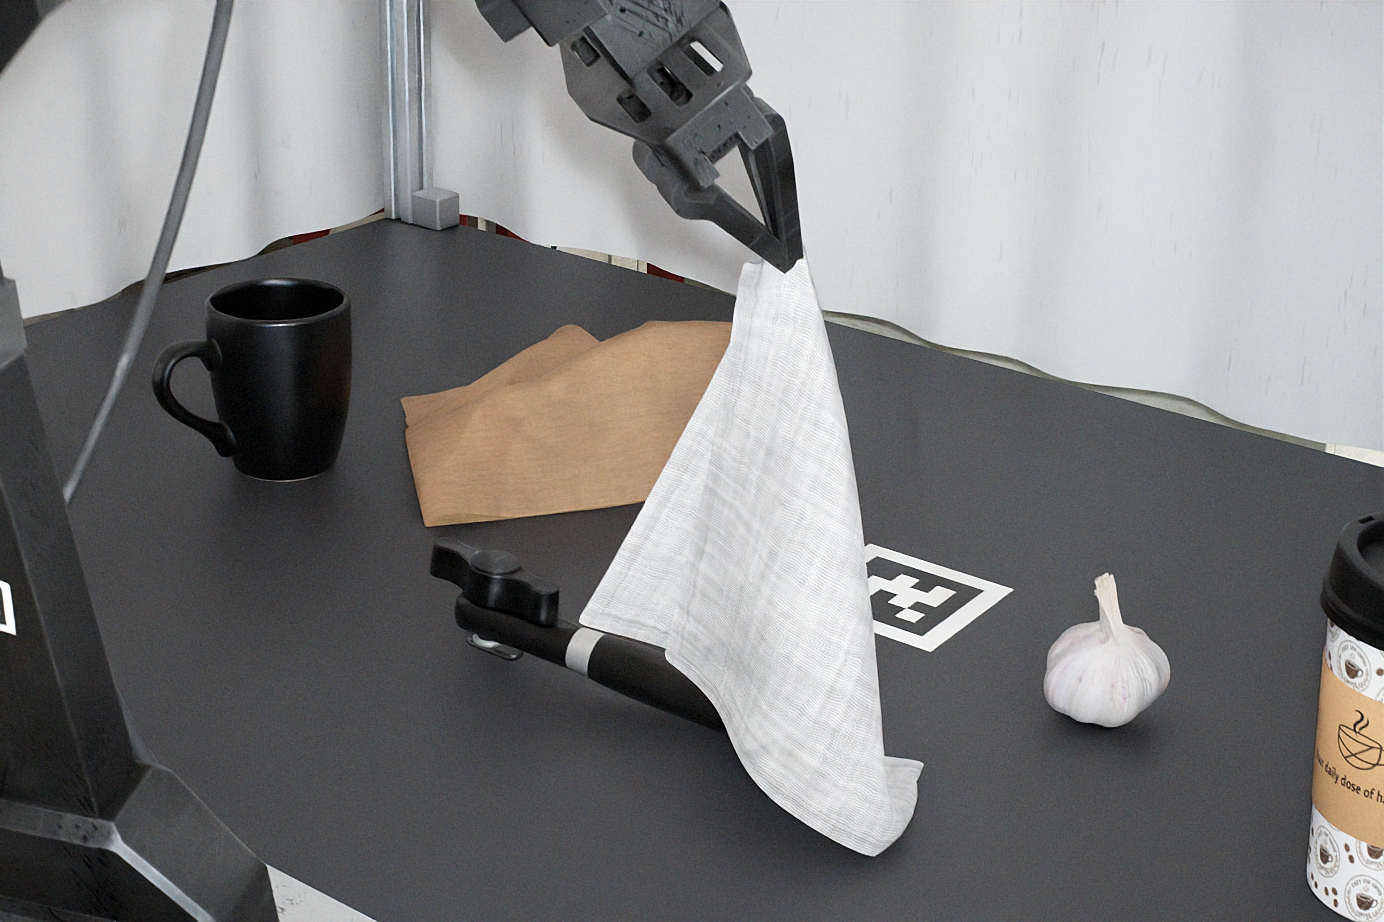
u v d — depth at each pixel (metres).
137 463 1.253
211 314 1.198
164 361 1.184
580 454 1.222
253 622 1.072
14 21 0.425
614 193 1.641
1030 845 0.906
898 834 0.896
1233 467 1.301
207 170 1.578
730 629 0.910
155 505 1.199
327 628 1.068
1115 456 1.311
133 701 0.995
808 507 0.864
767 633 0.882
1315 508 1.247
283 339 1.187
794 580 0.869
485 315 1.518
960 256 1.461
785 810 0.925
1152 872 0.890
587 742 0.973
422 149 1.711
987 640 1.079
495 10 0.747
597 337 1.483
